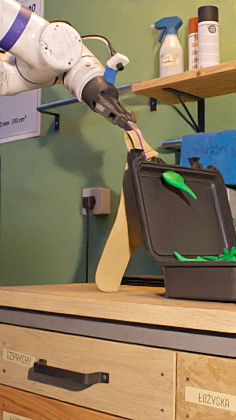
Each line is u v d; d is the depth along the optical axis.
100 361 1.104
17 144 2.442
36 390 1.227
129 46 2.038
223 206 1.347
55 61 1.219
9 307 1.302
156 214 1.229
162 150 1.915
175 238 1.243
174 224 1.254
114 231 1.308
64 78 1.407
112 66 1.363
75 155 2.197
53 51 1.217
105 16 2.127
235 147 1.614
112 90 1.368
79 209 2.167
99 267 1.284
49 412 1.196
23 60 1.250
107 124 2.091
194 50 1.723
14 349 1.283
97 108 1.316
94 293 1.241
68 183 2.215
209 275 1.042
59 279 2.222
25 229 2.377
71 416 1.151
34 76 1.301
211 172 1.345
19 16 1.192
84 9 2.206
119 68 1.359
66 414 1.161
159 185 1.262
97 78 1.371
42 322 1.223
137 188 1.179
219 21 1.785
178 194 1.291
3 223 2.480
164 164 1.250
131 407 1.046
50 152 2.295
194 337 0.962
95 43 2.155
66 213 2.214
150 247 1.150
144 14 1.997
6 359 1.301
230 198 1.681
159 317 0.988
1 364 1.313
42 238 2.302
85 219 2.143
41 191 2.320
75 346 1.153
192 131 1.837
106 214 2.072
